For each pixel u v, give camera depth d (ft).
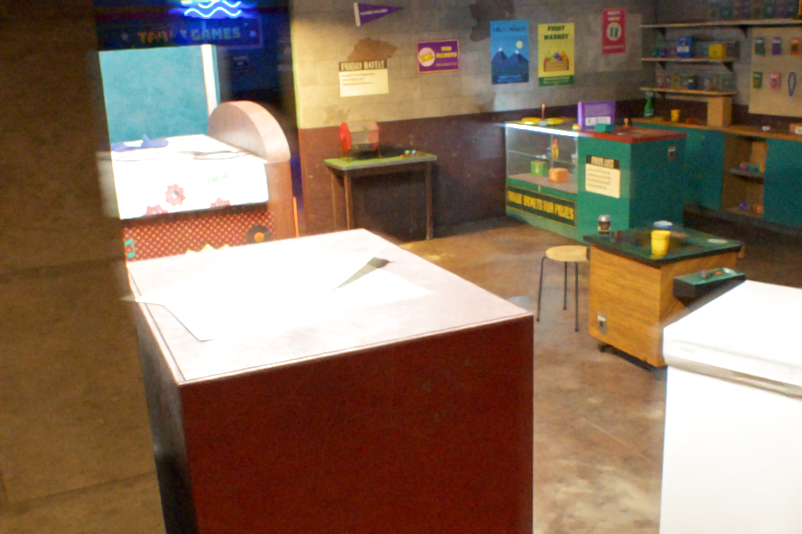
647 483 11.076
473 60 25.759
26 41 2.072
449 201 26.556
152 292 3.435
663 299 13.710
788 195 23.000
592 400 13.649
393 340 2.762
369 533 2.878
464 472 2.984
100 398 2.358
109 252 2.276
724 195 25.391
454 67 25.546
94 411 2.359
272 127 8.512
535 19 26.304
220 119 10.031
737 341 8.117
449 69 25.494
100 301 2.296
